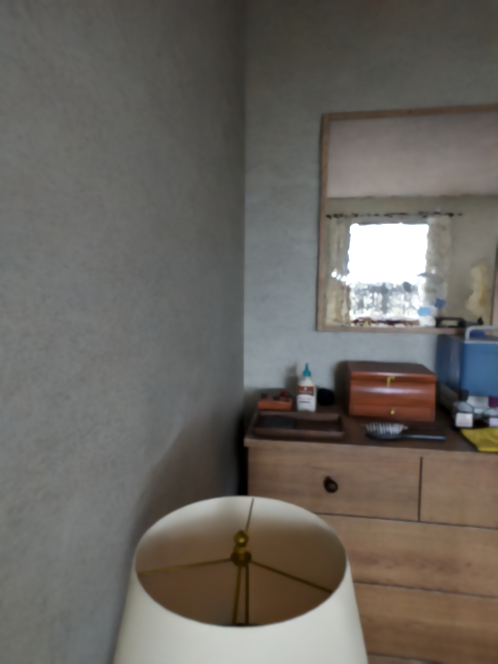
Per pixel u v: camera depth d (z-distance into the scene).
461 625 1.247
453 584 1.235
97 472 0.524
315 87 1.591
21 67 0.376
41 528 0.417
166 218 0.755
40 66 0.402
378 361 1.681
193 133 0.919
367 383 1.441
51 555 0.435
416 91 1.552
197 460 1.016
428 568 1.239
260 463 1.265
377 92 1.567
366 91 1.572
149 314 0.683
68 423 0.457
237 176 1.488
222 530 0.574
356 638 0.418
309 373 1.471
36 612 0.415
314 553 0.540
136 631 0.396
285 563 0.578
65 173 0.443
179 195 0.828
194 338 0.961
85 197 0.482
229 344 1.405
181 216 0.844
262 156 1.643
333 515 1.257
